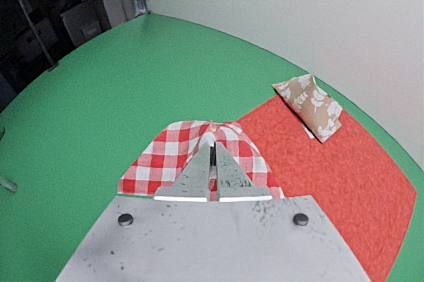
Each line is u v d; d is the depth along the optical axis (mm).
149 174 278
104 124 343
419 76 173
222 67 430
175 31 576
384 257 165
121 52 517
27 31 2482
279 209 63
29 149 315
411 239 166
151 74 427
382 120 312
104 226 52
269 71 421
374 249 179
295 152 290
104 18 1672
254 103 359
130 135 325
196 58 458
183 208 66
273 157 287
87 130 337
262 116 334
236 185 97
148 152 285
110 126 339
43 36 3002
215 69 426
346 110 350
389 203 217
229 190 85
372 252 178
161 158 290
